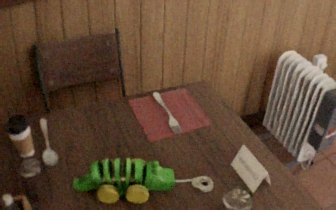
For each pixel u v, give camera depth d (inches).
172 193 27.10
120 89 56.03
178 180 27.36
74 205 24.22
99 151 30.03
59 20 43.45
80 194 25.34
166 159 30.42
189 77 62.72
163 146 31.85
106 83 53.86
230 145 33.07
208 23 57.96
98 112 34.90
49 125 31.89
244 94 73.69
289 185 29.17
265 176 28.76
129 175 24.72
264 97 78.05
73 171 27.35
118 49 47.90
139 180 25.18
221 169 30.15
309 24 71.98
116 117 34.61
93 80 47.94
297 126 63.83
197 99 39.13
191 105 37.90
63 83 45.40
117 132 32.65
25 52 42.85
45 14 41.67
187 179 27.92
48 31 43.35
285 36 70.04
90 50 46.16
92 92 53.33
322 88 57.77
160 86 60.32
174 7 52.65
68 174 26.93
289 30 69.65
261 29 65.38
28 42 42.34
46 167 27.03
